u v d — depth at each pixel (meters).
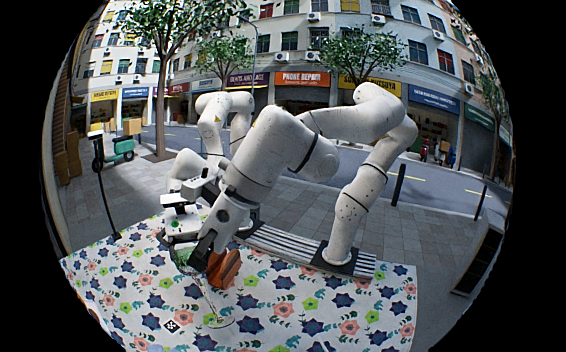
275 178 0.290
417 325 0.742
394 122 0.374
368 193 0.514
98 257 0.479
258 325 0.437
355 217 0.549
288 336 0.399
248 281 0.629
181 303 0.462
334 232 0.676
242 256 0.766
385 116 0.355
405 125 0.446
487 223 0.724
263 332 0.411
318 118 0.397
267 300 0.547
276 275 0.673
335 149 0.307
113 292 0.358
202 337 0.349
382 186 0.501
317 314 0.485
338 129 0.403
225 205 0.272
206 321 0.417
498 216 0.669
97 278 0.364
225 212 0.280
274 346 0.358
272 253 0.782
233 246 0.824
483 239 0.709
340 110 0.376
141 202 2.532
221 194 0.278
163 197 0.405
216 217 0.274
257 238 0.840
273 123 0.259
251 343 0.363
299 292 0.589
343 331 0.399
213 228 0.274
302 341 0.377
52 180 0.829
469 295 0.562
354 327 0.407
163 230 0.409
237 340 0.367
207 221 0.276
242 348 0.339
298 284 0.629
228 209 0.271
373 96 0.408
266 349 0.345
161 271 0.579
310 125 0.398
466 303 0.488
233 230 0.276
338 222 0.659
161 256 0.662
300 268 0.716
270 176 0.279
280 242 0.824
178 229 0.410
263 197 0.297
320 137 0.294
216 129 0.597
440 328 0.486
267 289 0.598
